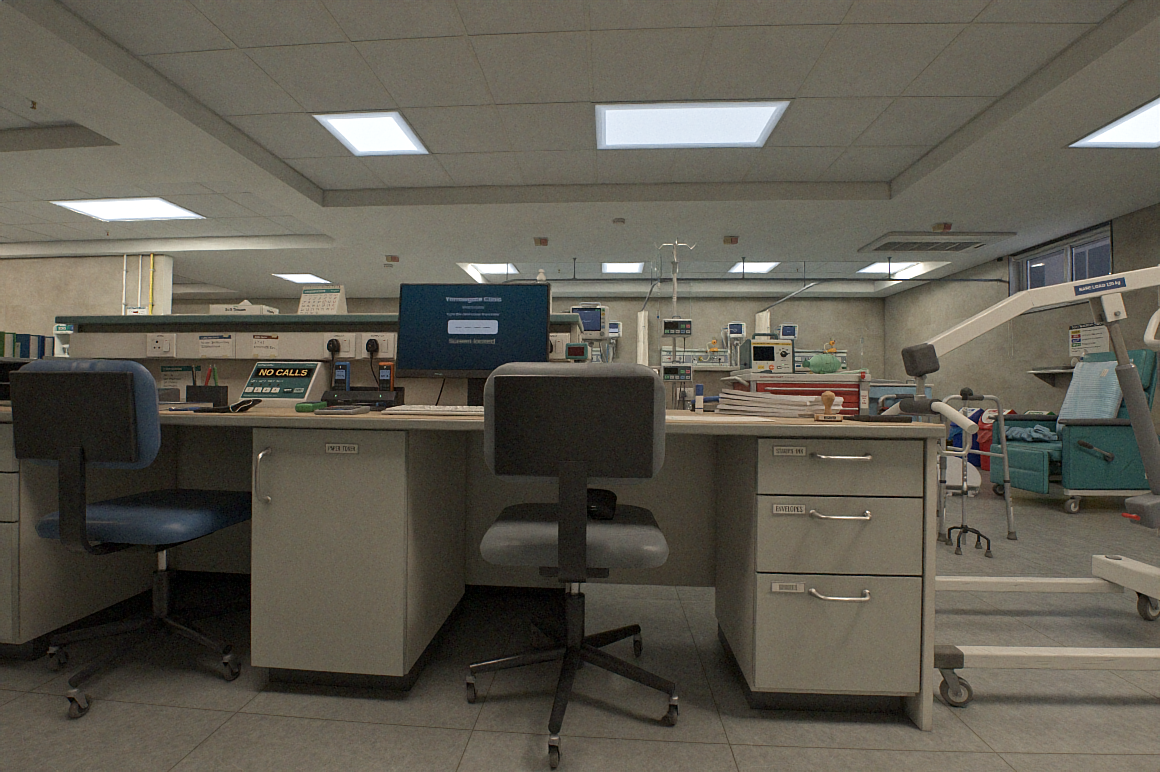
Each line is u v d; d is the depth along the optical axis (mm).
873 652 1185
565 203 4224
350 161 3790
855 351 8082
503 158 3733
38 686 1281
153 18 2281
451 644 1576
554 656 1290
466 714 1230
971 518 3230
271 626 1288
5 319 6003
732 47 2483
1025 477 3570
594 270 7184
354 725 1179
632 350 8328
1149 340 1662
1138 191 3698
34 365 1195
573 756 1090
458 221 4700
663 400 1072
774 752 1104
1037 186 3678
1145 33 2067
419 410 1347
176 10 2234
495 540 1152
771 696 1258
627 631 1455
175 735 1121
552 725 1051
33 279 5984
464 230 4965
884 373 8044
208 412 1341
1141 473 3316
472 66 2659
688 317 8273
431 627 1463
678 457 1672
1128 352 3532
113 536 1228
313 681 1340
